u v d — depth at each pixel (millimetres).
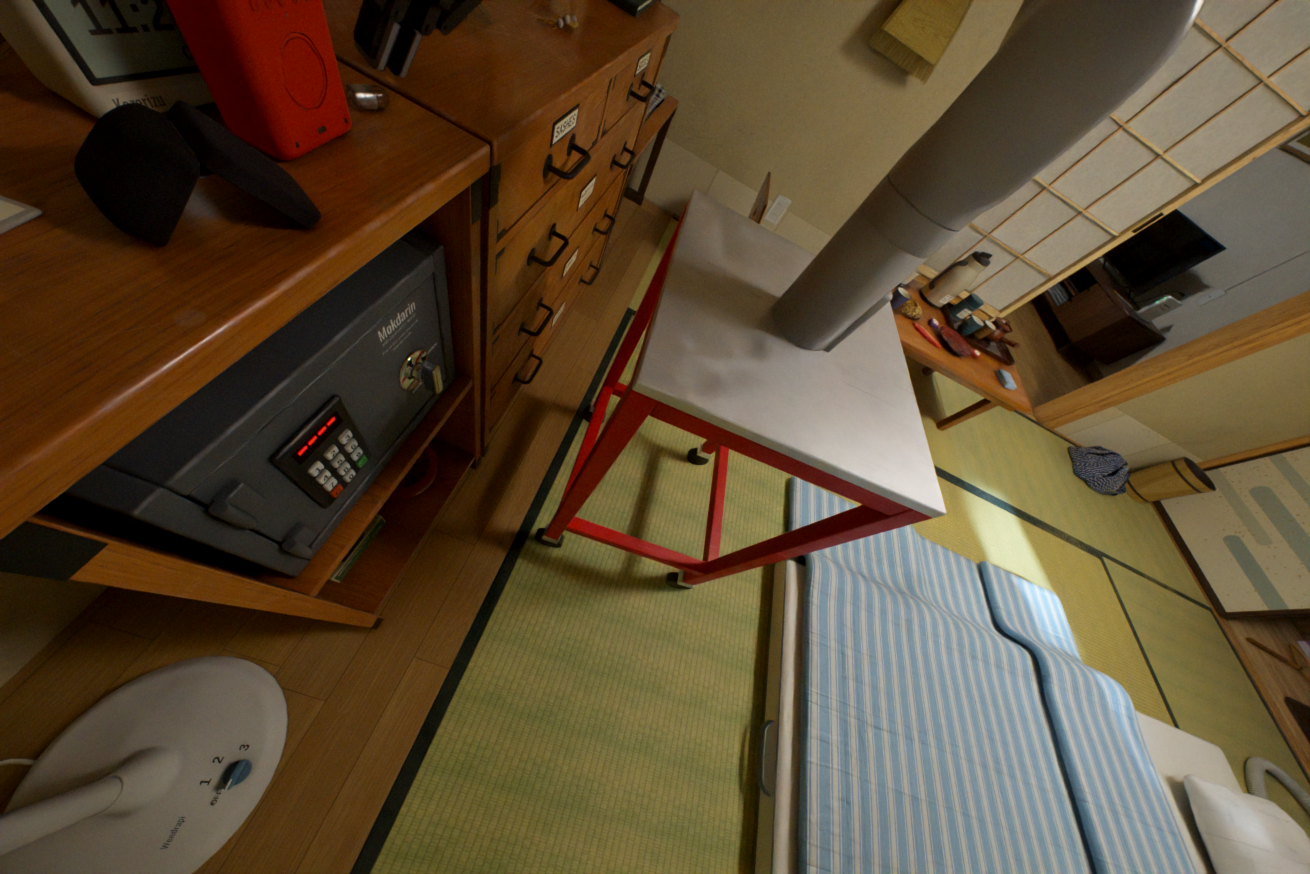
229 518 283
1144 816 1020
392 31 271
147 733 562
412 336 441
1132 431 2196
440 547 855
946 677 1047
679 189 1836
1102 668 1457
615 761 783
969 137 296
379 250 278
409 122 329
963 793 905
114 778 489
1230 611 1938
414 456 544
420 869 623
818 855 739
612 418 425
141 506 230
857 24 1283
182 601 671
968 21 1216
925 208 335
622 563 986
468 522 900
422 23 282
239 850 569
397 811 644
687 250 494
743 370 417
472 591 836
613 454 478
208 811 553
